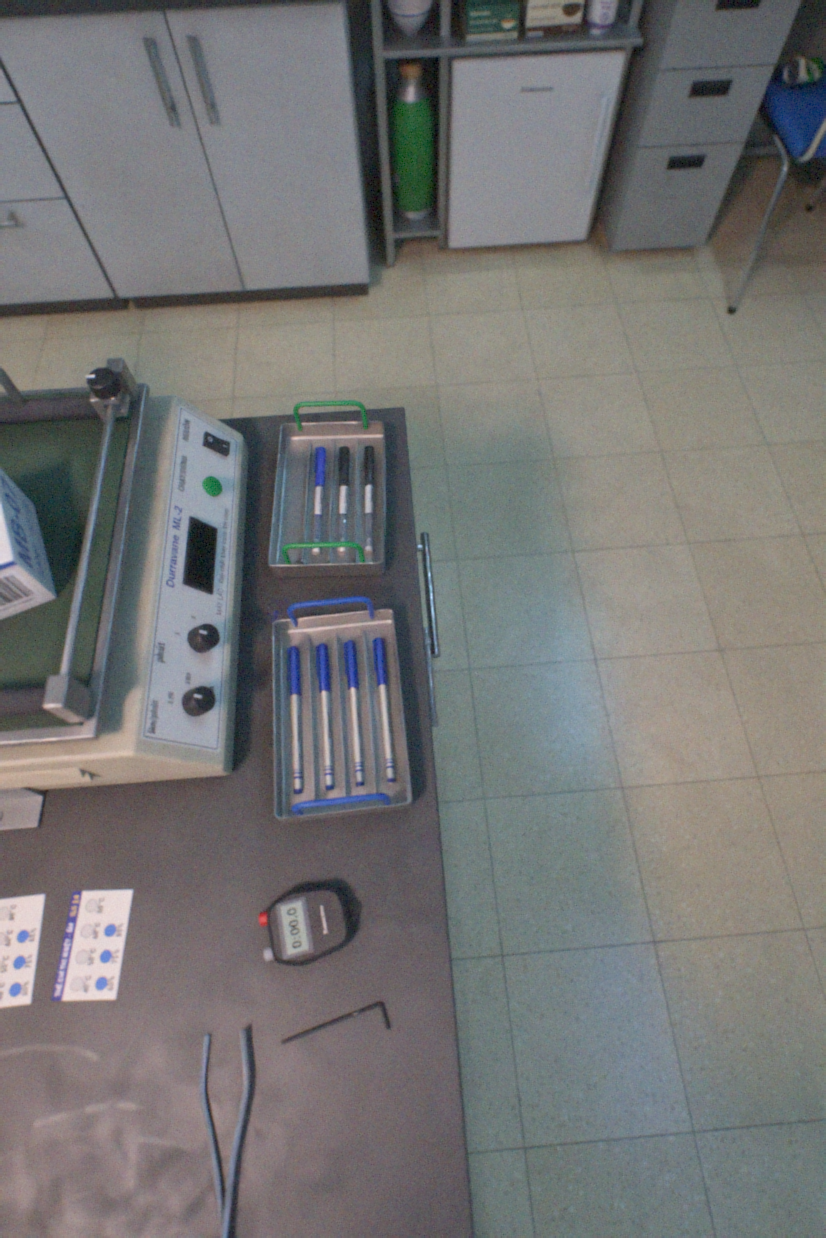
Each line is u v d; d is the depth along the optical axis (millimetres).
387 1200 490
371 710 654
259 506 769
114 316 2066
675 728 1465
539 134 1842
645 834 1366
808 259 2155
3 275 1878
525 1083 1180
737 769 1424
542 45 1642
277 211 1775
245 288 1975
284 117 1575
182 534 650
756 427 1844
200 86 1469
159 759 555
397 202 2053
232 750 631
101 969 558
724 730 1462
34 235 1783
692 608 1596
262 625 701
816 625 1573
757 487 1753
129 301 2096
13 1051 534
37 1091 522
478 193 1977
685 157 1864
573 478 1772
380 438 807
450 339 2008
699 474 1774
